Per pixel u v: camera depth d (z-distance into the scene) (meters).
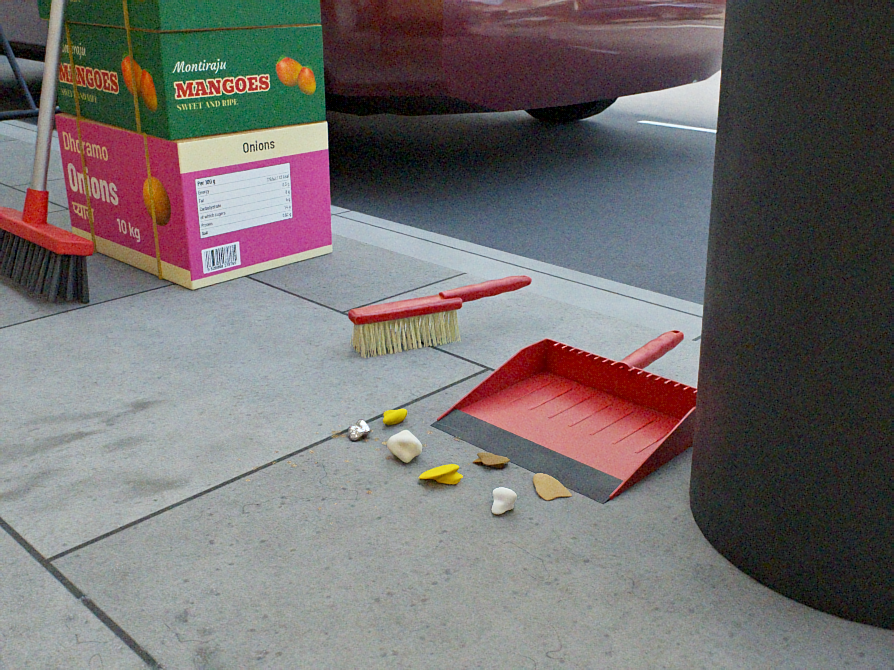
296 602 0.778
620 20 2.583
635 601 0.783
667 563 0.834
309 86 1.571
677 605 0.779
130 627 0.746
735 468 0.803
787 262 0.702
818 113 0.650
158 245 1.539
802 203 0.678
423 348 1.293
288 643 0.731
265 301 1.465
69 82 1.620
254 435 1.051
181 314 1.407
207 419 1.086
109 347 1.285
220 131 1.476
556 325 1.380
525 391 1.157
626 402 1.133
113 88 1.508
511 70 2.320
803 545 0.762
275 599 0.781
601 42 2.546
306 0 1.520
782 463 0.754
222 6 1.413
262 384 1.177
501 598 0.785
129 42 1.425
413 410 1.113
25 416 1.089
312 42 1.551
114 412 1.100
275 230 1.599
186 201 1.455
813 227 0.676
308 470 0.980
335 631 0.744
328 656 0.718
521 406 1.117
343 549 0.848
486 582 0.805
